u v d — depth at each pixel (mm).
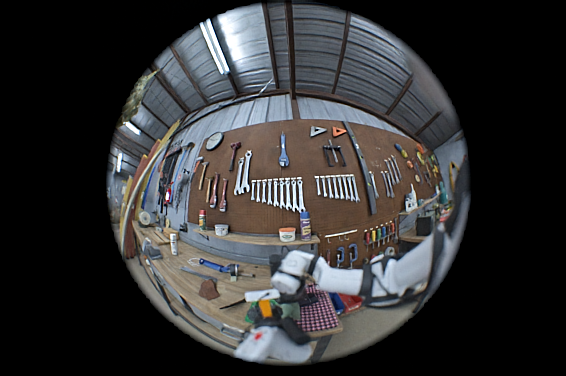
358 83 935
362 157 815
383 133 953
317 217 735
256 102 1466
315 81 1195
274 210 770
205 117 1519
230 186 850
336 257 625
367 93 1032
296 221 737
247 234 747
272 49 637
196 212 794
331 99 1292
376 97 1003
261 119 1253
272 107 1326
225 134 1062
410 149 867
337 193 776
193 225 777
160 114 1056
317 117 1201
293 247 701
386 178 775
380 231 604
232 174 884
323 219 727
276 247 708
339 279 145
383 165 818
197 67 610
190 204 824
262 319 91
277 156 903
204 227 656
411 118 835
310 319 149
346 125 947
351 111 1249
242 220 758
